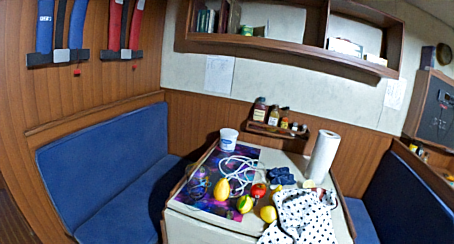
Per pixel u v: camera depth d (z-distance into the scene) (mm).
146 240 679
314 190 708
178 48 1193
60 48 509
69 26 505
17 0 263
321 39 816
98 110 761
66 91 608
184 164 1340
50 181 503
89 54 634
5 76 316
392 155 838
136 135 1046
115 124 858
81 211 670
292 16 918
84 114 683
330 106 1000
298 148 1139
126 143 970
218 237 567
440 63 606
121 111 937
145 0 854
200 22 956
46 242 489
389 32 702
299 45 791
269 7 942
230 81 1150
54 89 546
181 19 1123
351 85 921
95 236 612
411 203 543
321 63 948
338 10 790
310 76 991
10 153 368
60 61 502
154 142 1258
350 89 930
